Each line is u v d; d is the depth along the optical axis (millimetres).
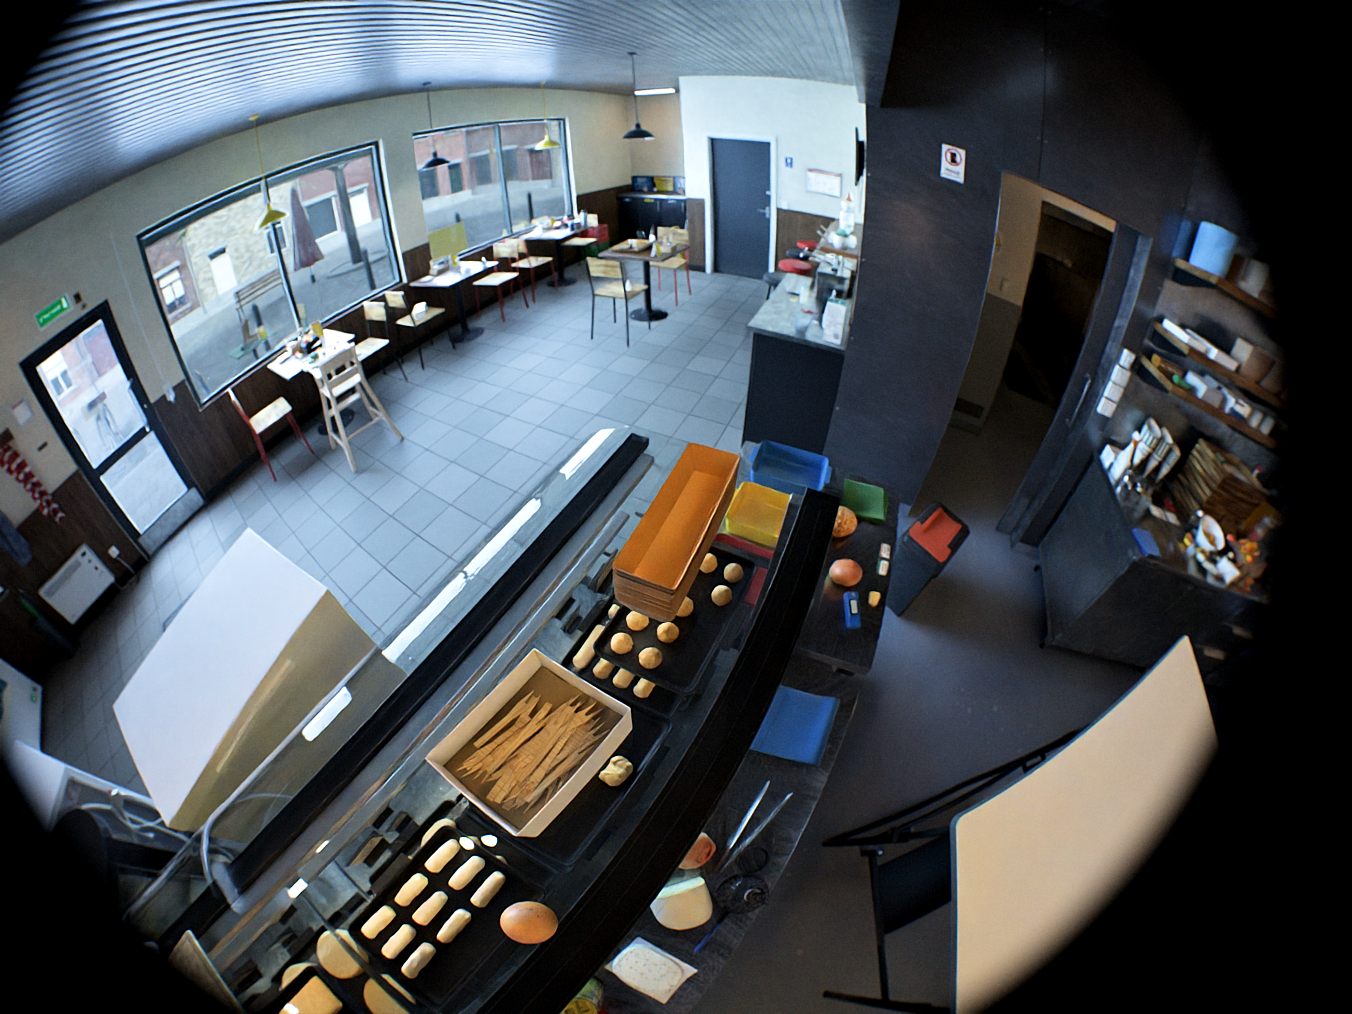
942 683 1368
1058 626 1148
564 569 572
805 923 681
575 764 311
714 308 4801
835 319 1979
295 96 1831
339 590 2111
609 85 4875
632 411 3297
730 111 4248
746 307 4806
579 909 215
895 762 1148
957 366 1626
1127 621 796
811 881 829
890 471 2159
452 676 444
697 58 3106
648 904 217
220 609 1028
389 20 1260
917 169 1252
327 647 1151
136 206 1418
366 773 327
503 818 270
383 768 336
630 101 6186
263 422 2794
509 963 348
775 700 835
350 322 3773
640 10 1766
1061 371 3192
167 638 872
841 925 628
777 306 2451
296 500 2734
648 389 3521
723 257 5685
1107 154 573
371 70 1994
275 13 715
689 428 3088
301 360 2959
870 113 1220
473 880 319
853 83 3097
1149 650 703
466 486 2776
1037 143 796
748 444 1506
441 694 424
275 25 802
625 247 4314
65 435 1320
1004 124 854
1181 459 772
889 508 1196
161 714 633
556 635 1048
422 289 4438
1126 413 1001
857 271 1827
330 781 301
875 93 942
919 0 718
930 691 1360
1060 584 1269
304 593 1131
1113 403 1033
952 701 1275
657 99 5944
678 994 284
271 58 1091
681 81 4260
